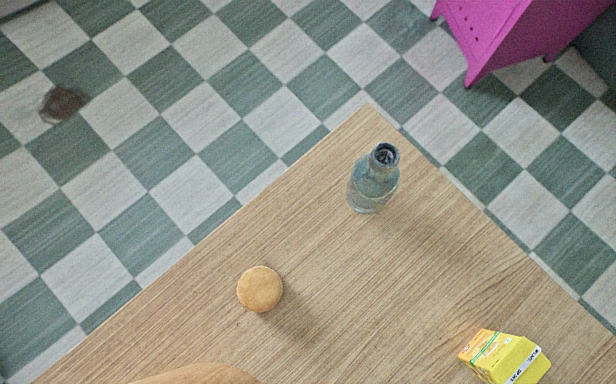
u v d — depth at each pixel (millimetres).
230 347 511
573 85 1641
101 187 1482
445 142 1564
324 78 1620
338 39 1667
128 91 1582
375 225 556
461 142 1565
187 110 1568
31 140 1520
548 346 522
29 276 1397
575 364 518
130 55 1622
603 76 1625
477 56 1473
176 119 1558
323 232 552
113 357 505
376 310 527
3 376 1322
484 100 1614
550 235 1481
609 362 520
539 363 418
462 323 526
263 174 1511
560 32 1424
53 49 1618
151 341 511
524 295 538
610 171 1551
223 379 405
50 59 1606
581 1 1266
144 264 1416
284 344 514
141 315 518
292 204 560
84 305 1376
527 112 1605
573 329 528
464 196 570
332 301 529
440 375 510
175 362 505
